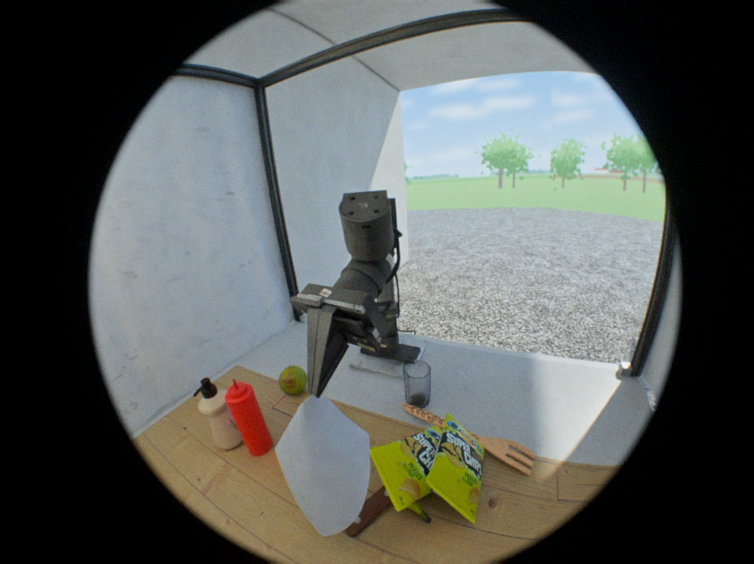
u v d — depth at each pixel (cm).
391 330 75.1
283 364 82.3
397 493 37.4
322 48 203.2
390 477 39.3
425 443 45.6
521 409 58.2
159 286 62.5
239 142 79.6
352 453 32.3
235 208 82.2
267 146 85.8
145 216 57.8
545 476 42.3
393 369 74.7
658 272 52.8
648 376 56.9
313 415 28.9
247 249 88.0
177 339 67.5
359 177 281.4
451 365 76.1
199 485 43.7
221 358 81.5
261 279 93.8
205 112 67.8
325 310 28.3
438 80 325.6
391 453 42.5
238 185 81.7
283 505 41.5
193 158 67.2
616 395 56.8
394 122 353.8
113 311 52.8
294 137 189.5
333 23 182.0
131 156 51.6
